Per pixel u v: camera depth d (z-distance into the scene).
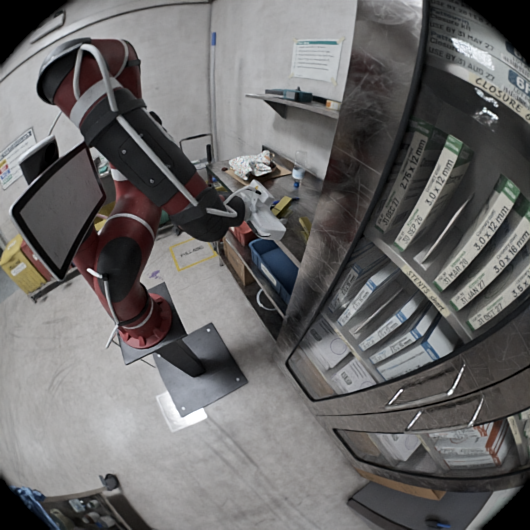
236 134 1.406
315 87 0.655
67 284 1.513
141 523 0.410
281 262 1.134
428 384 0.271
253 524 0.576
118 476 0.639
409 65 0.114
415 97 0.140
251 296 1.434
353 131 0.241
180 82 1.222
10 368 0.767
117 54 0.142
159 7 0.465
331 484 0.773
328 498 0.703
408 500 0.358
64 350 1.116
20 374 0.799
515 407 0.088
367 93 0.186
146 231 0.397
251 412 1.090
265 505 0.684
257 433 1.007
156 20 0.582
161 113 1.365
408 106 0.152
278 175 1.001
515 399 0.094
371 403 0.459
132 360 0.527
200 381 1.175
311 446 0.957
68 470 0.480
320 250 0.435
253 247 1.079
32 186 0.147
